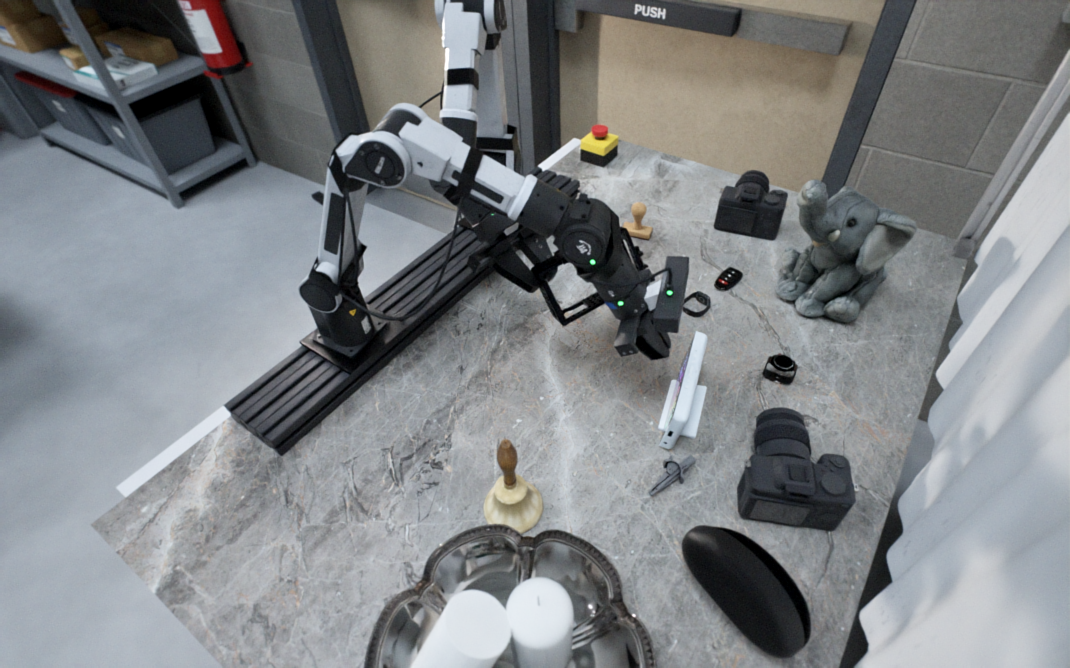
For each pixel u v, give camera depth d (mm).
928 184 1388
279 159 2948
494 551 735
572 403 922
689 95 1731
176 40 2775
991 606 393
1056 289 625
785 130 1643
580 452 859
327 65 2352
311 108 2531
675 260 776
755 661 662
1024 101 1193
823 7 1410
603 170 1403
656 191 1334
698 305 1069
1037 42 1126
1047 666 322
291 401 890
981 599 409
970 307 1002
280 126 2753
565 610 585
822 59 1482
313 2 2201
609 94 1874
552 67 1877
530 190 678
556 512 795
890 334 1005
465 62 862
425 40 2147
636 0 1570
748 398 919
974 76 1212
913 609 582
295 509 809
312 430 900
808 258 1024
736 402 914
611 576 691
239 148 2962
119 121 2566
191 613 716
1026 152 1001
